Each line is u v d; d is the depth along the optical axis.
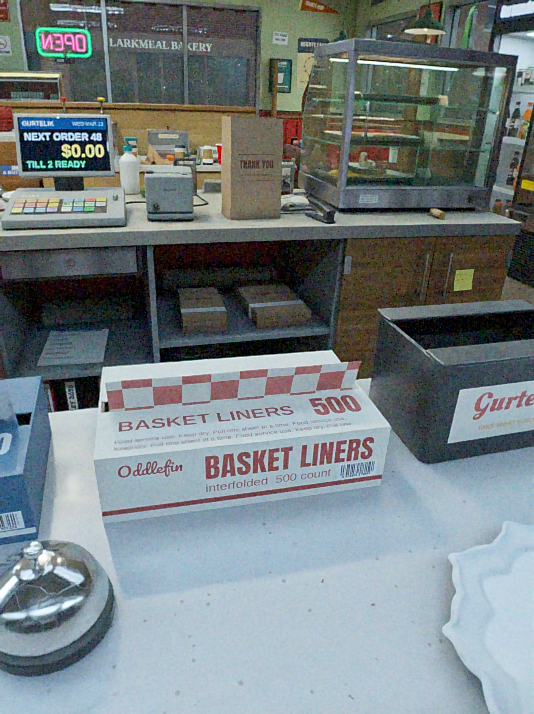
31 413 0.481
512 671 0.311
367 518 0.437
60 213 1.467
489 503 0.459
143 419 0.441
